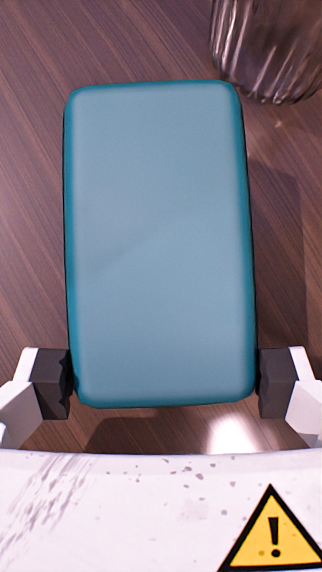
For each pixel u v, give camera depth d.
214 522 0.083
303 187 0.210
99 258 0.134
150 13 0.210
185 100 0.134
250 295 0.136
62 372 0.133
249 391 0.137
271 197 0.210
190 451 0.209
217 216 0.134
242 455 0.098
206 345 0.134
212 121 0.134
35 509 0.084
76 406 0.209
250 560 0.075
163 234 0.134
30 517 0.082
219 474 0.092
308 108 0.210
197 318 0.134
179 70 0.210
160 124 0.134
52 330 0.209
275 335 0.209
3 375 0.209
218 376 0.134
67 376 0.143
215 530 0.081
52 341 0.209
